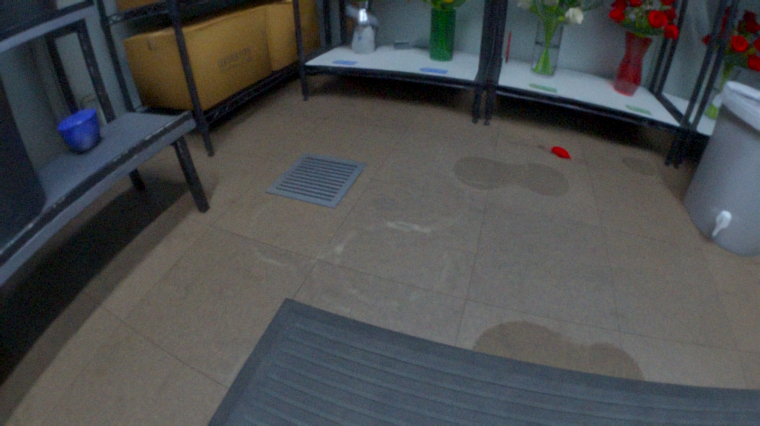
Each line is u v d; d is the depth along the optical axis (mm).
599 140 1128
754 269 615
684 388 424
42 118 739
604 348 512
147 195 859
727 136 620
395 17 1432
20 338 458
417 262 682
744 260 643
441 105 1315
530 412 432
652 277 628
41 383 400
